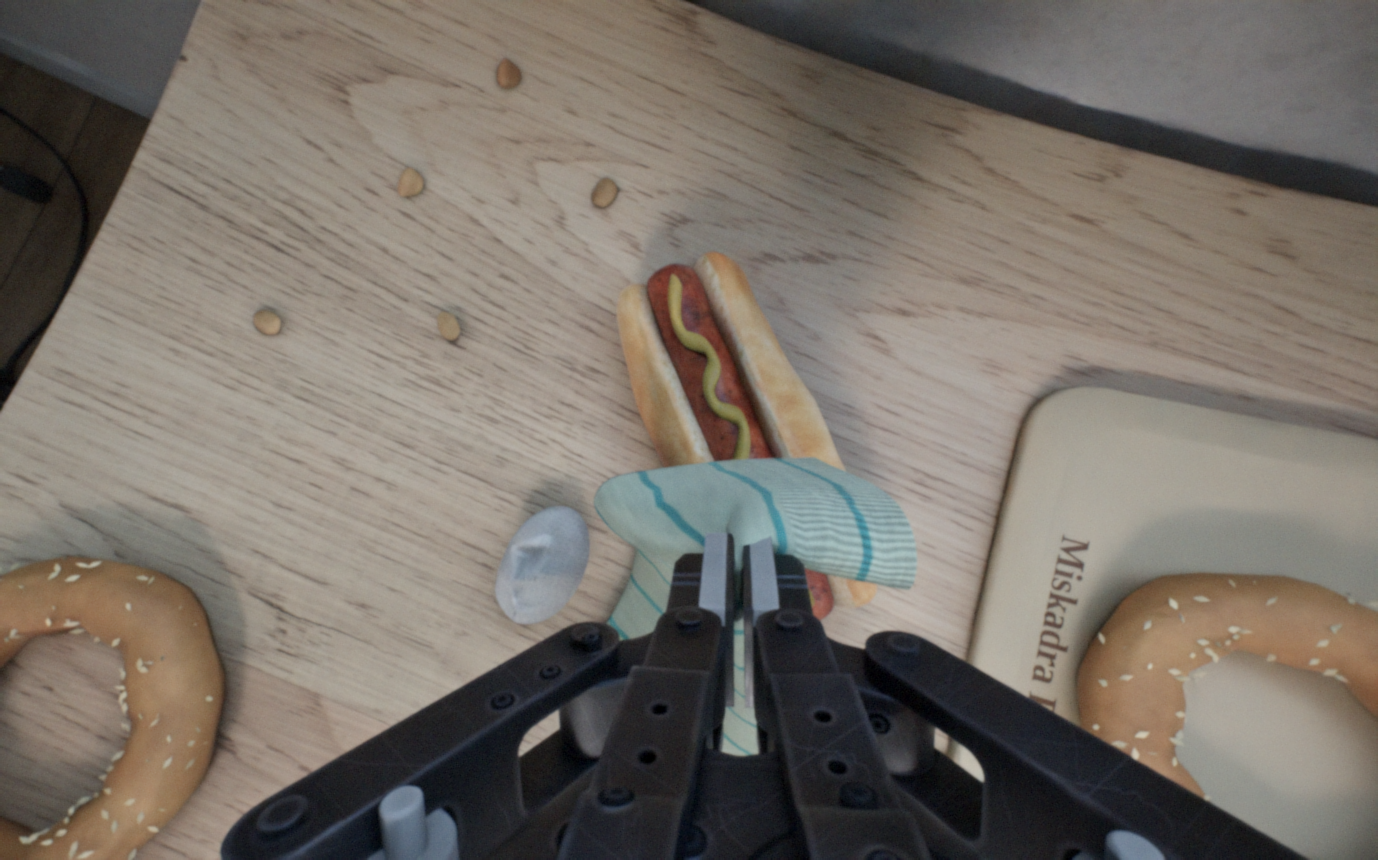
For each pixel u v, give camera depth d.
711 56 0.329
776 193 0.322
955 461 0.306
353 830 0.096
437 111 0.335
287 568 0.321
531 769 0.128
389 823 0.096
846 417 0.311
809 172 0.322
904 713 0.120
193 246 0.337
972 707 0.110
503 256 0.328
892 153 0.320
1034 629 0.287
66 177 1.153
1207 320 0.305
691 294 0.275
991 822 0.108
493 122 0.333
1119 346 0.306
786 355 0.315
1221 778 0.279
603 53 0.333
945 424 0.308
